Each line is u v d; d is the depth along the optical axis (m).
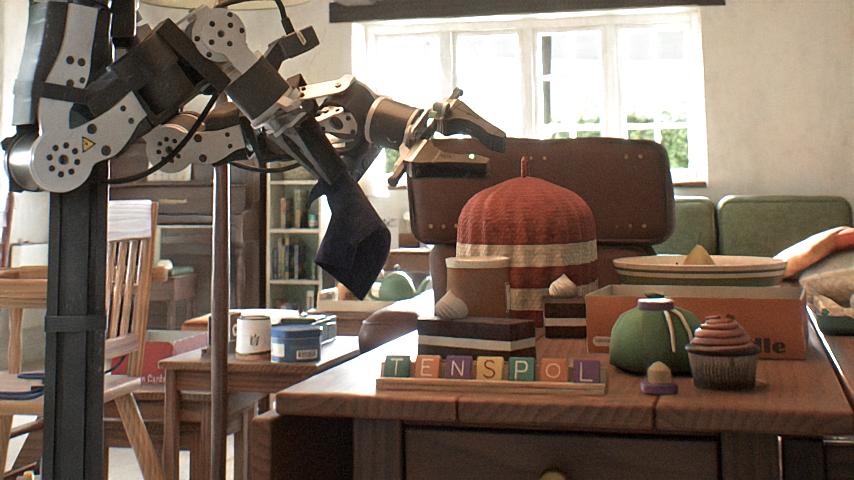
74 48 1.205
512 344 1.311
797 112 6.964
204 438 3.032
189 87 1.277
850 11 6.964
